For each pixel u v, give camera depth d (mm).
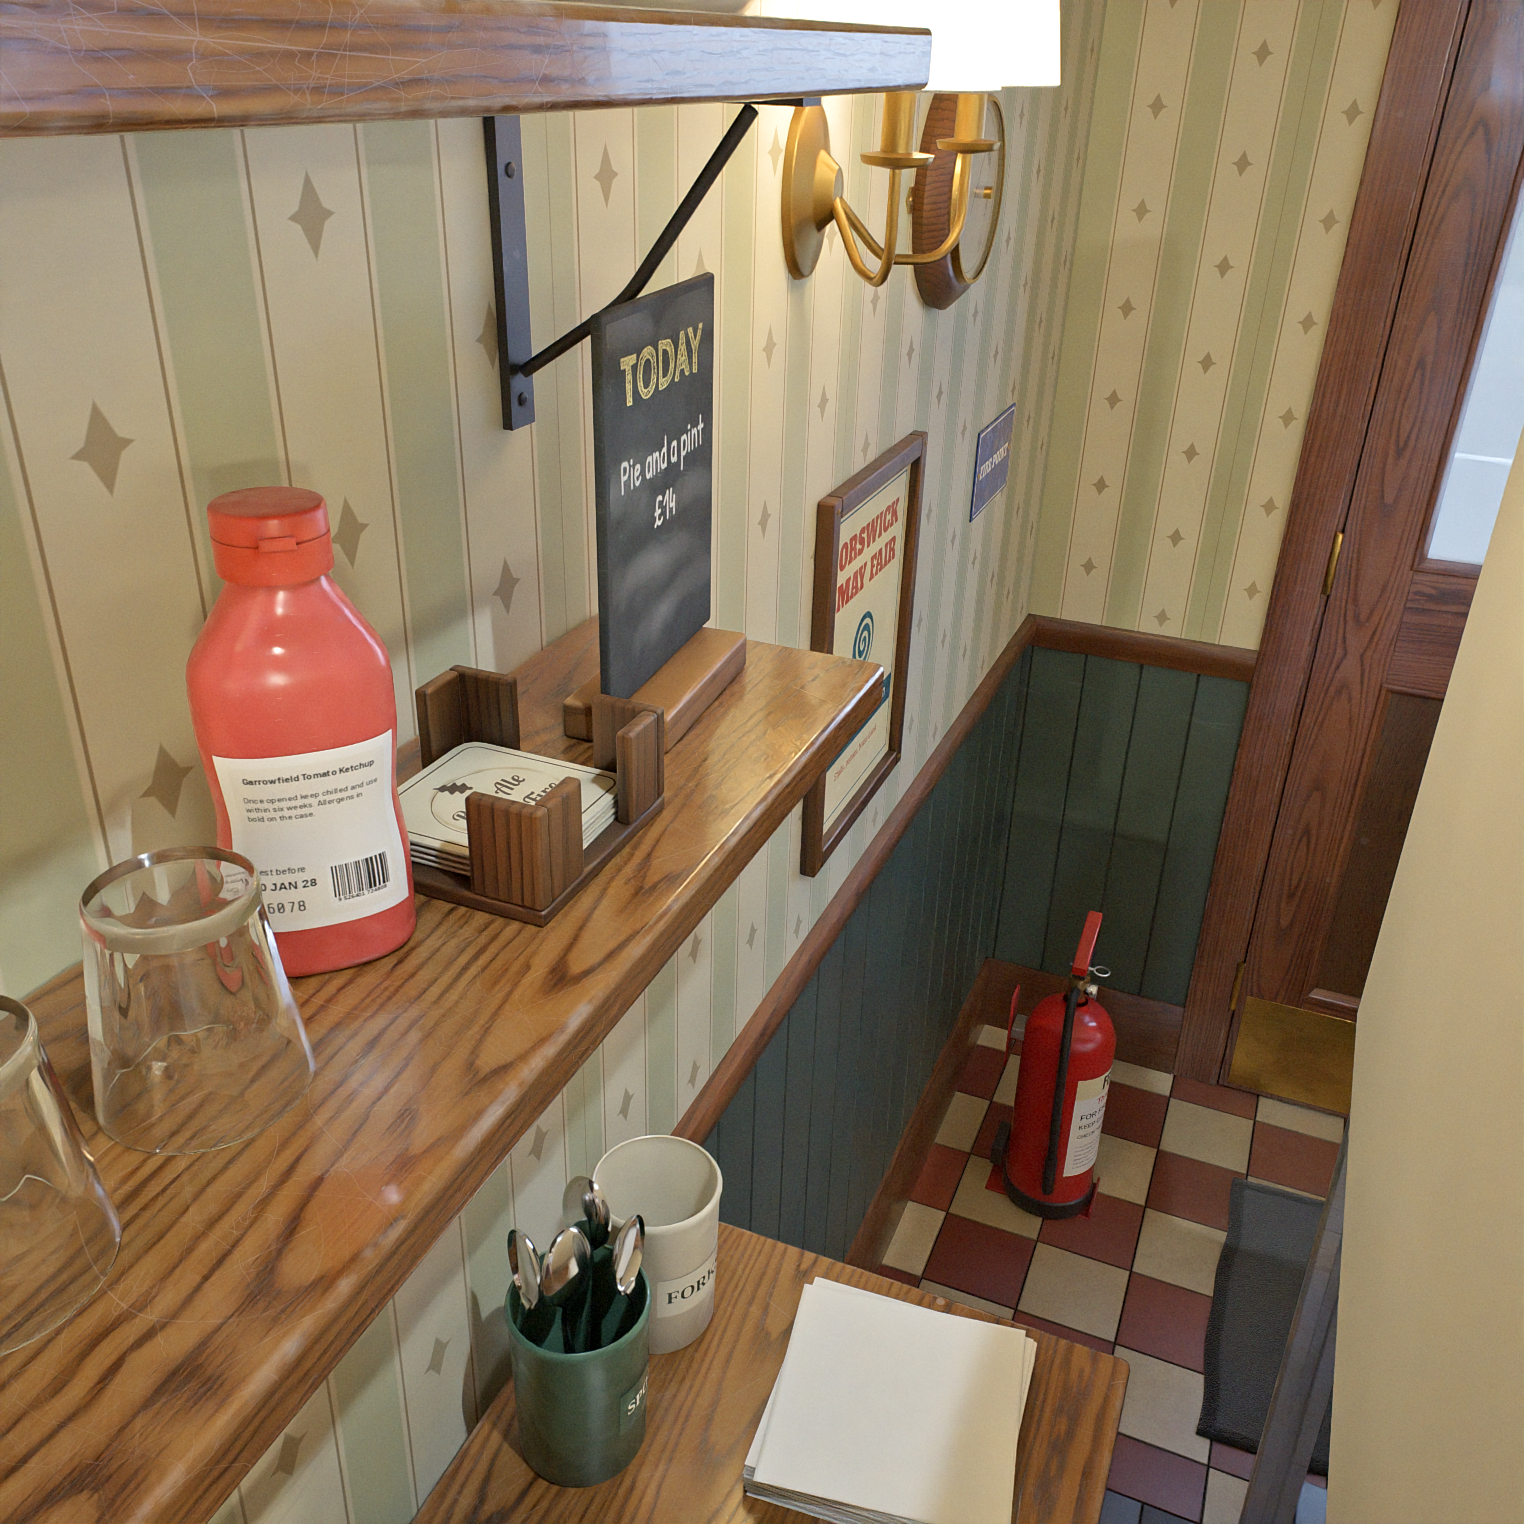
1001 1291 2222
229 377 574
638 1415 905
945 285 1442
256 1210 442
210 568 585
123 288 517
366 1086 495
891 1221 2273
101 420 519
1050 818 2595
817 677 827
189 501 567
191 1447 370
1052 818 2593
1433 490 2100
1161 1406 2046
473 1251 937
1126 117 2070
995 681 2184
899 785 1805
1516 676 889
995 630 2198
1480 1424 574
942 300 1467
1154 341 2182
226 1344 398
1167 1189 2432
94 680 540
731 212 988
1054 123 1867
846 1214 2029
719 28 480
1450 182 1938
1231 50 1987
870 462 1410
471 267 713
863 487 1344
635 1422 905
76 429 510
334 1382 807
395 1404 879
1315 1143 2548
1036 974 2738
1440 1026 882
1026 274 1895
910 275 1409
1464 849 943
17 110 244
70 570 520
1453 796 1057
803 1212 1779
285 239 588
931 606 1773
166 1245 429
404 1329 870
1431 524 2124
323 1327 410
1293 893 2453
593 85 412
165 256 532
